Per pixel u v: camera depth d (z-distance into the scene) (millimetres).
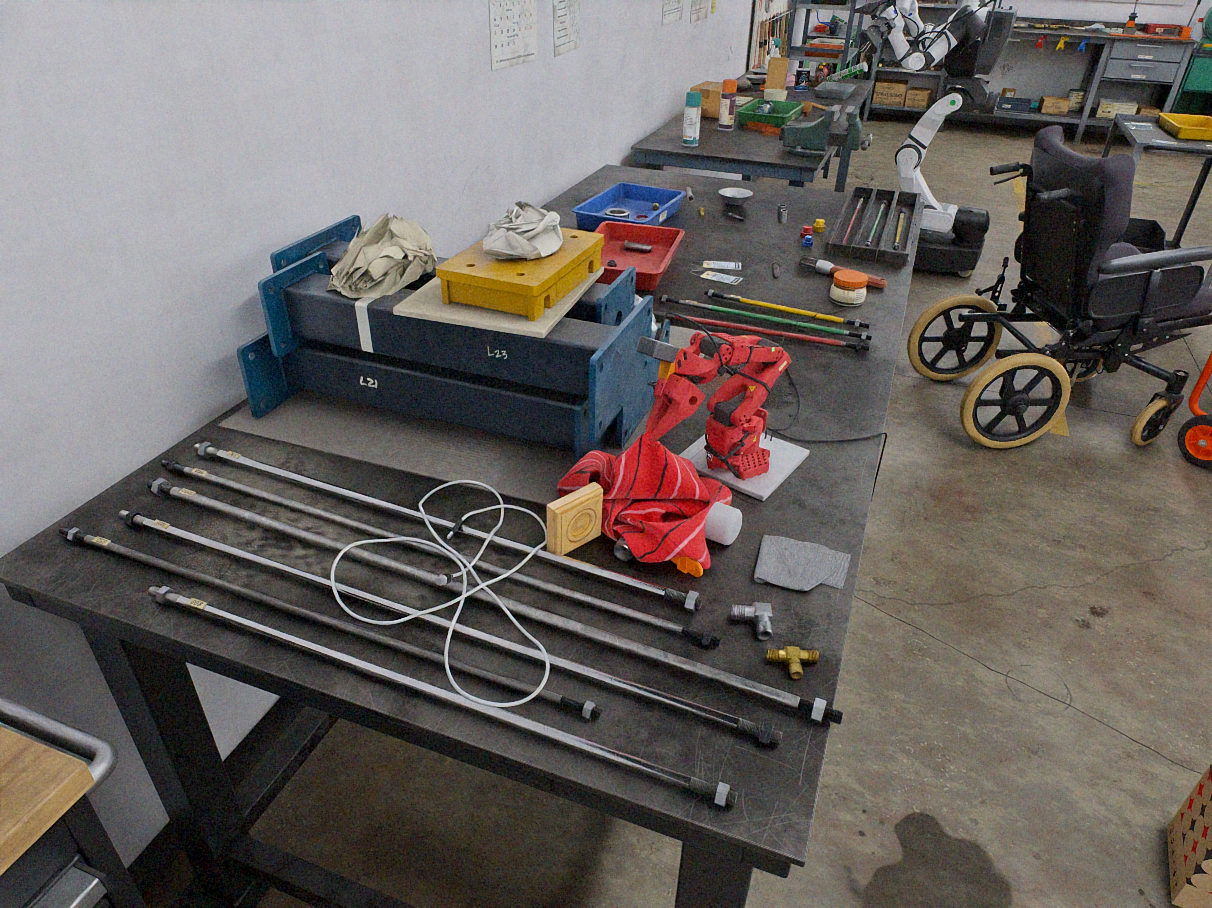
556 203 2628
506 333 1274
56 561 1152
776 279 2115
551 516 1139
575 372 1264
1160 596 2461
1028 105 7590
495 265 1308
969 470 3007
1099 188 2658
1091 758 1976
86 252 1246
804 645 1049
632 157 3499
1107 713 2090
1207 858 1592
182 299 1433
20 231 1146
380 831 1780
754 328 1825
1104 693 2145
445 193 2164
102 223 1260
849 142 3182
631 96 3329
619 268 2004
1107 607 2416
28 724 959
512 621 1073
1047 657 2246
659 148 3282
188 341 1465
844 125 3730
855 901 1675
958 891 1696
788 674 1008
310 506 1247
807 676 1006
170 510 1254
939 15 7961
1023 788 1903
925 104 7985
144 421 1412
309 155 1654
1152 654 2264
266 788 1678
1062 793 1894
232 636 1041
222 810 1528
